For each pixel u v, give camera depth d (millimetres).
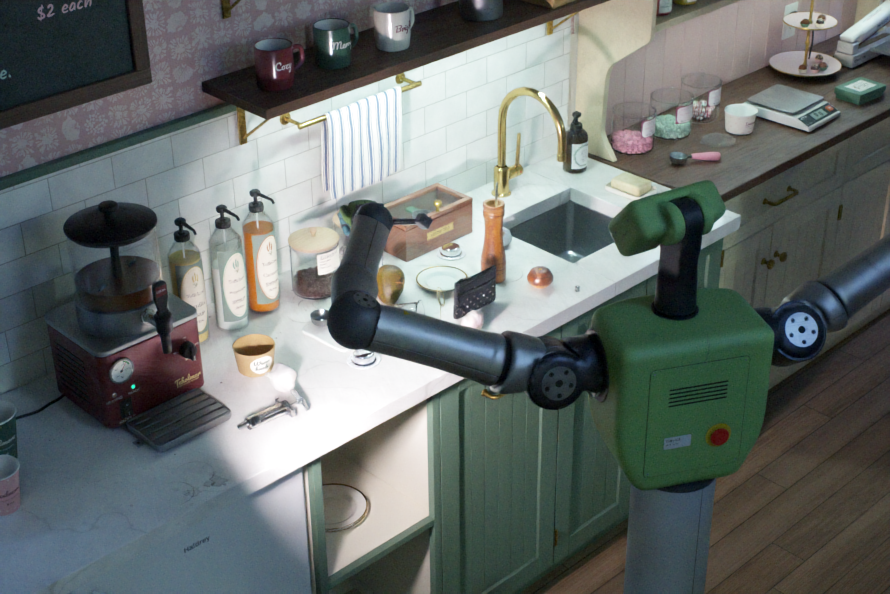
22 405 2947
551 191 3811
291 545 2949
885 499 4095
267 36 3166
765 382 2408
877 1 4849
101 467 2756
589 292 3330
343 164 3342
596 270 3423
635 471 2426
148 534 2585
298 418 2893
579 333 3421
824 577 3806
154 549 2674
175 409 2893
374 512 3280
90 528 2593
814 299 2489
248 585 2899
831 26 4456
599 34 3862
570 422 3516
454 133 3694
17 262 2898
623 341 2336
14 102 2764
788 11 4604
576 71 3981
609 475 3759
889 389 4592
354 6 3316
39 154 2862
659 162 3989
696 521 2509
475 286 3224
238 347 3060
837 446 4323
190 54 3036
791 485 4158
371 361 3064
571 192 3837
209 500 2665
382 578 3551
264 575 2923
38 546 2551
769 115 4224
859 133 4306
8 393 2987
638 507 2530
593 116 3987
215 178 3186
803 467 4233
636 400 2351
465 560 3422
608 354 2367
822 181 4256
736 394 2401
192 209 3171
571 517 3698
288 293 3344
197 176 3148
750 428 2448
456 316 3219
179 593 2764
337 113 3277
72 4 2777
